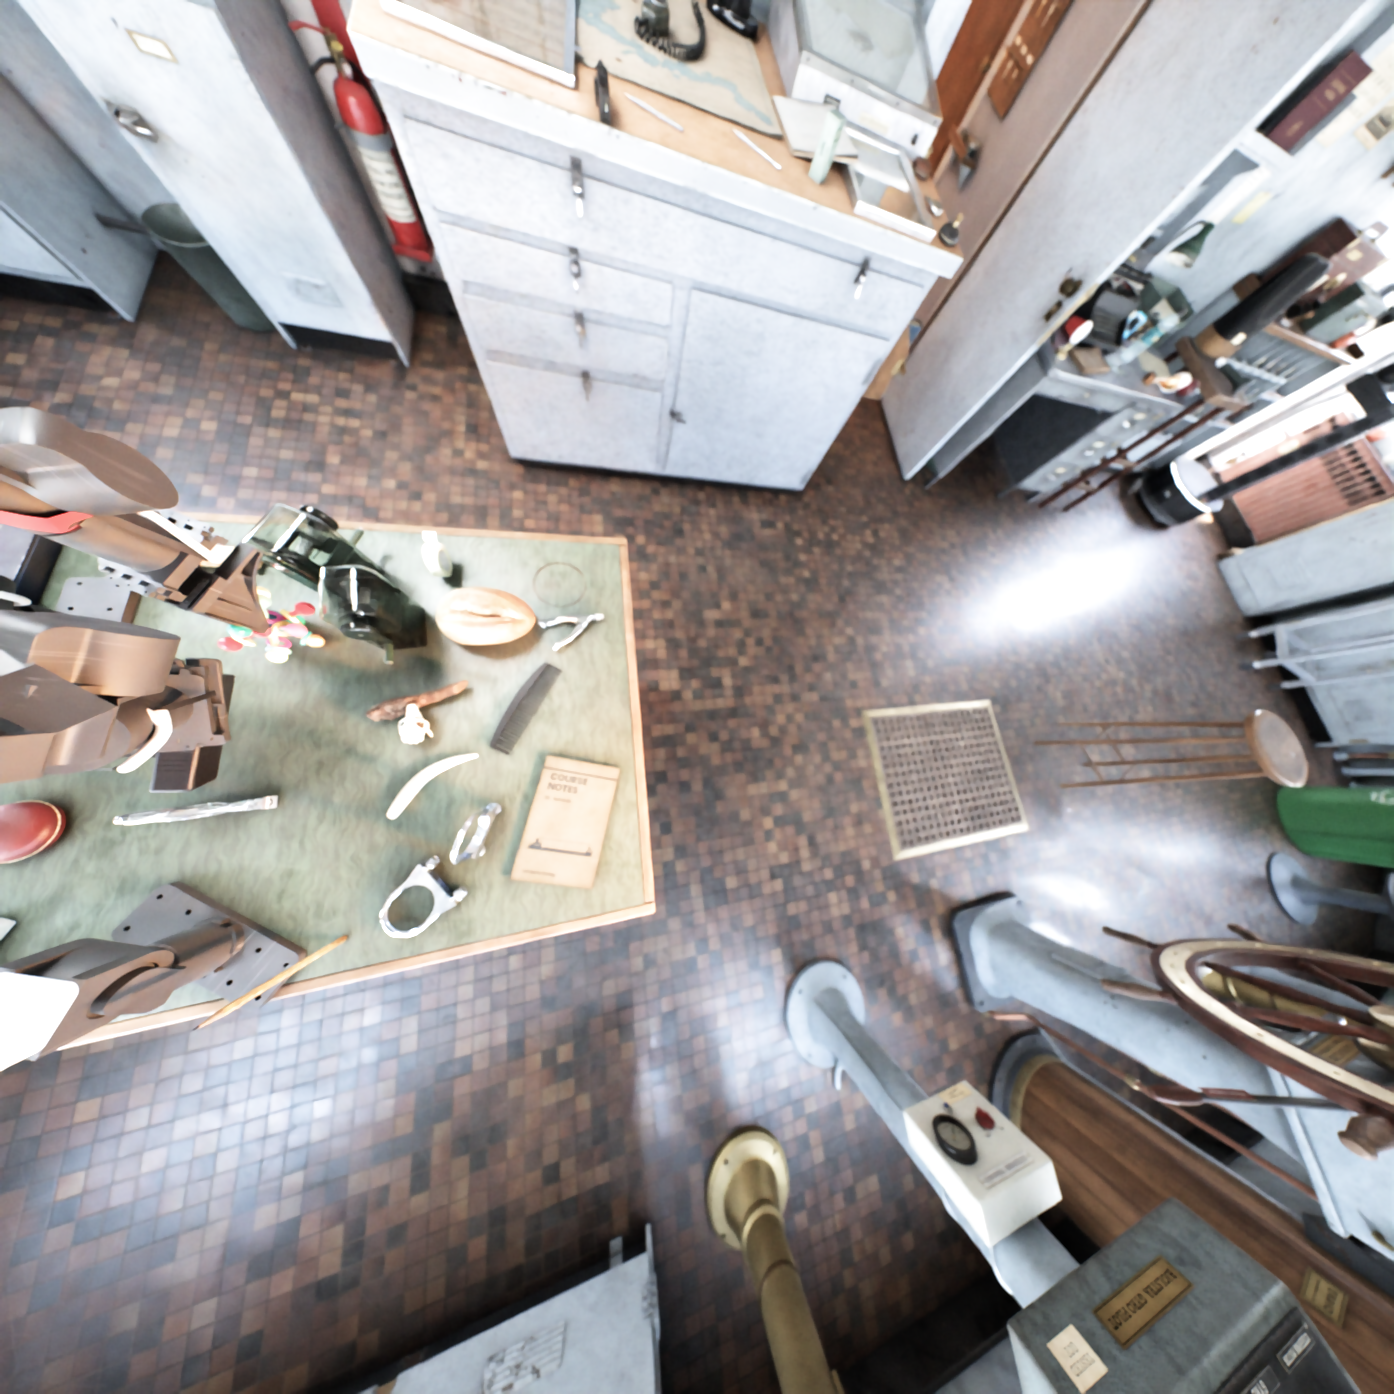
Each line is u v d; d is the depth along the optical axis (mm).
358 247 1285
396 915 449
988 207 1748
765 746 1555
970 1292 1220
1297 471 2816
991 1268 1269
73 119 1151
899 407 2241
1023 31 1553
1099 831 1927
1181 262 1591
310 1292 879
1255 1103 711
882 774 1658
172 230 1252
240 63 889
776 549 1851
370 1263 914
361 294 1326
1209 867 2074
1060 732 2043
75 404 1224
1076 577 2468
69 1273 801
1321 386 2707
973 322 1769
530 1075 1085
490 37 713
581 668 586
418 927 444
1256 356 2114
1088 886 1813
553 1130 1066
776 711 1612
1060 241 1421
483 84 691
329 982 418
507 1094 1061
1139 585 2646
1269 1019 813
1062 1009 1259
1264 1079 852
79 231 1210
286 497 1319
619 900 516
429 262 1552
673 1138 1134
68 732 235
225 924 399
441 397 1583
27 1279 786
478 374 1661
